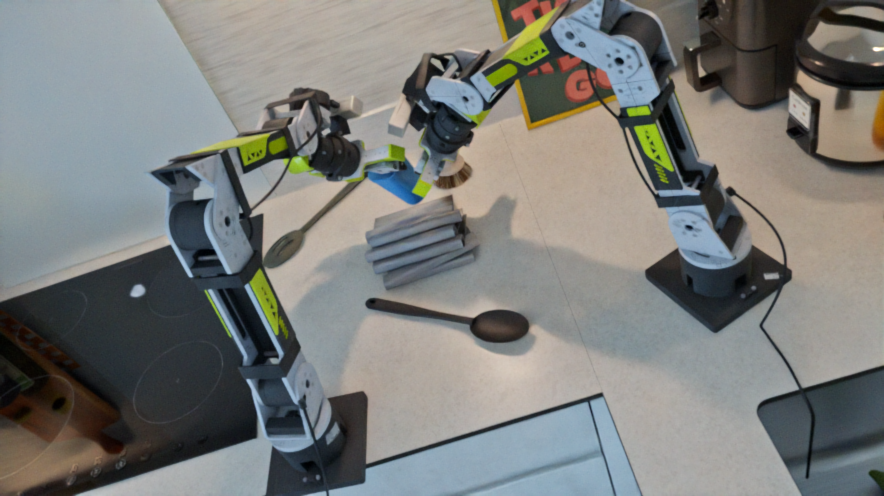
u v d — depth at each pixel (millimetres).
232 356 1240
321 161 1099
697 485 877
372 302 1233
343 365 1162
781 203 1129
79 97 1312
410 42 1345
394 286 1213
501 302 1156
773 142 1220
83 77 1288
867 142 1071
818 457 1041
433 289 1217
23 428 1269
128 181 1445
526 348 1082
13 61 1251
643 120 875
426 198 1382
